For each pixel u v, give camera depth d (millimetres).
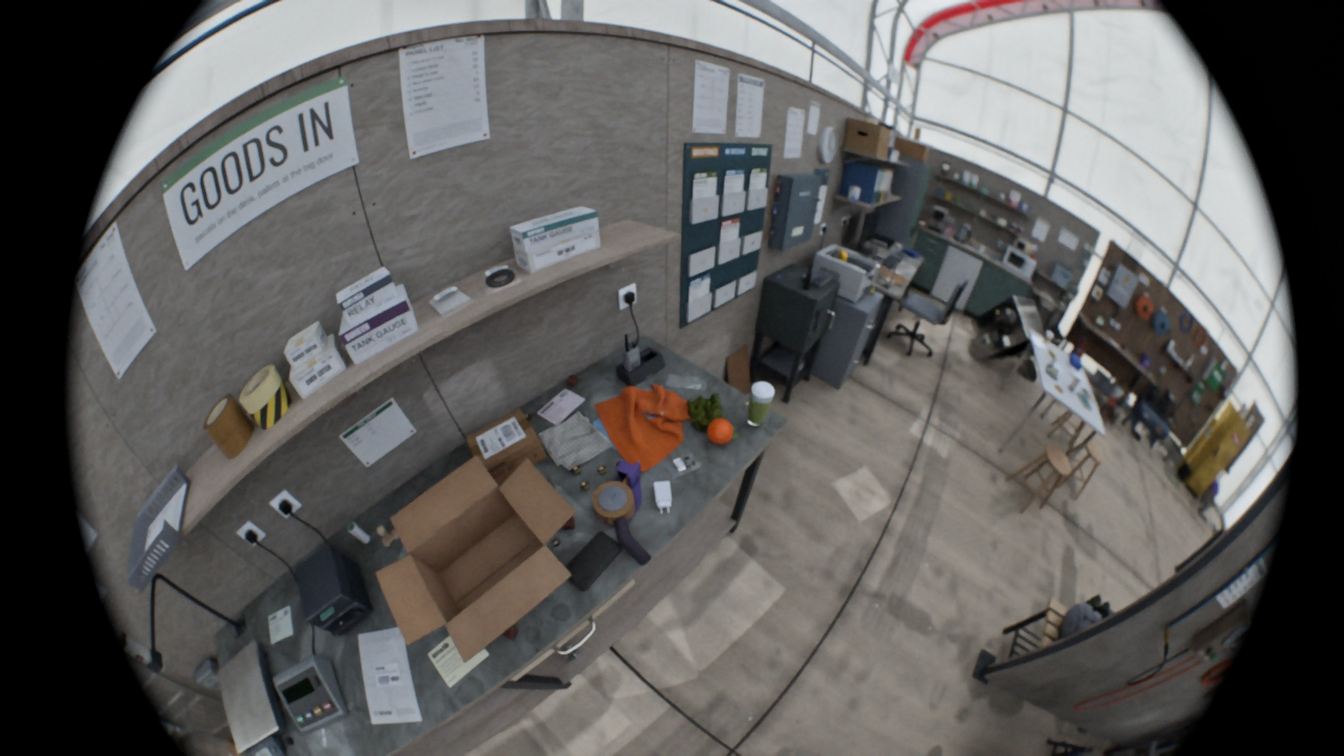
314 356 452
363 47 263
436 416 918
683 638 1353
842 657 1235
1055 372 1685
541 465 998
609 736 985
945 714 883
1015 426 2305
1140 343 1917
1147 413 1853
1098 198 1873
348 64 268
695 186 1247
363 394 688
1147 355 1804
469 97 534
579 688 1143
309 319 497
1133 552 1058
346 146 385
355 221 498
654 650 1306
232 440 302
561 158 821
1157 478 1476
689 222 1341
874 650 1235
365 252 554
